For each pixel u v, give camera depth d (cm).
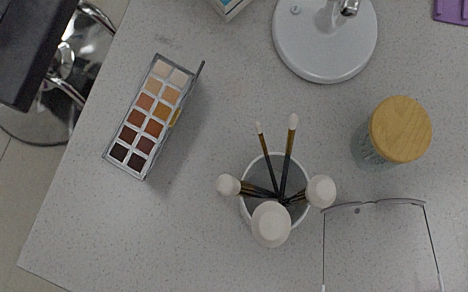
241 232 53.6
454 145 55.9
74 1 116.2
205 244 53.3
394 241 53.3
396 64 58.4
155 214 54.1
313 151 55.8
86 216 54.1
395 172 55.2
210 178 55.1
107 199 54.6
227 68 58.4
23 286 140.5
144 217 54.1
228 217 54.0
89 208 54.3
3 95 104.5
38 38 108.2
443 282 52.3
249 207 53.8
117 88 57.8
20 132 149.7
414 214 54.0
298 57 56.8
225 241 53.4
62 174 55.3
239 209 54.2
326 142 56.1
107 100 57.4
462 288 52.1
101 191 54.8
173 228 53.8
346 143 56.0
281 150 55.9
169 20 59.9
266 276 52.5
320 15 56.0
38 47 108.2
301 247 53.2
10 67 105.8
